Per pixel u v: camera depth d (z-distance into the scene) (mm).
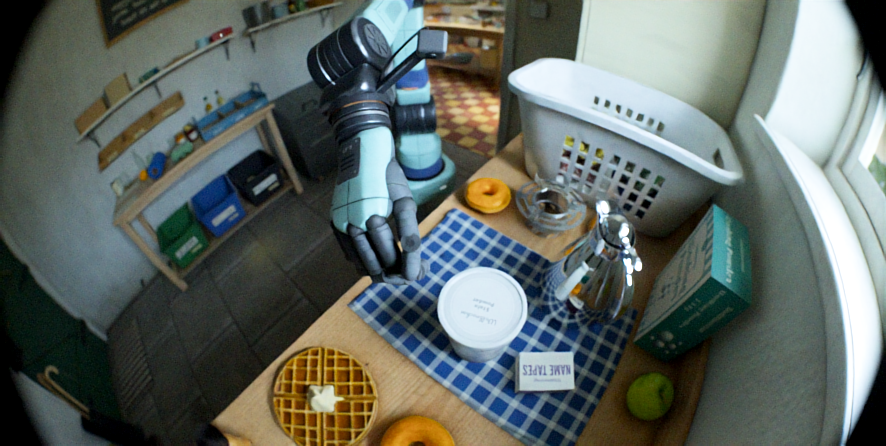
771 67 249
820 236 108
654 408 267
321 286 1533
